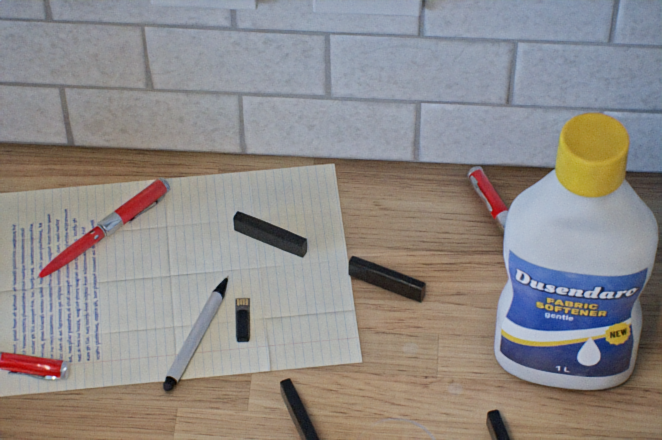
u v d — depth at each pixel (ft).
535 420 5.079
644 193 5.541
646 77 5.278
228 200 5.546
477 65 5.287
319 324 5.275
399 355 5.211
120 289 5.358
